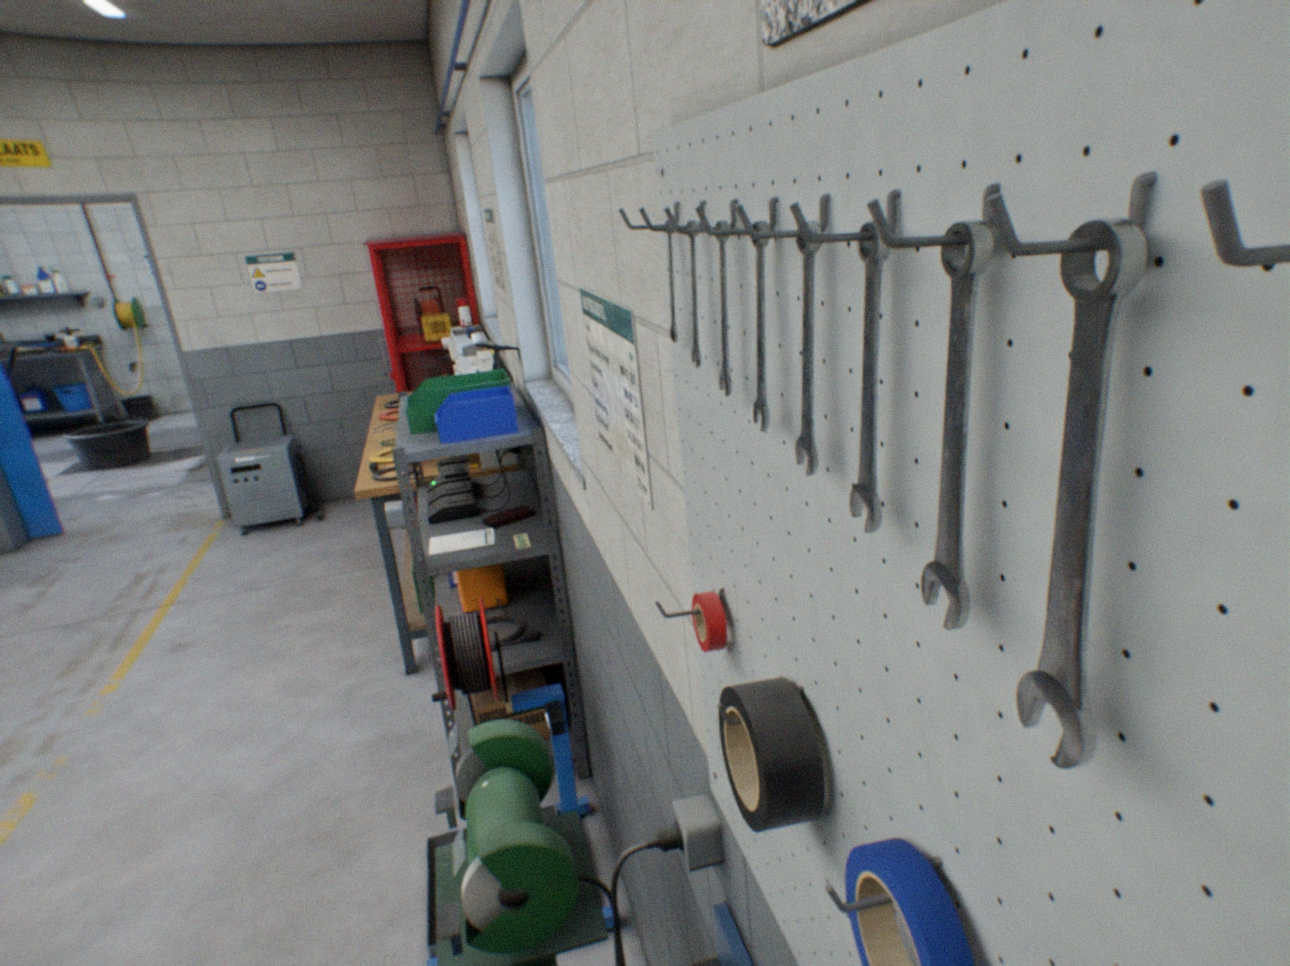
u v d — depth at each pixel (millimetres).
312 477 6370
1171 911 359
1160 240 303
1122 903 385
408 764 3287
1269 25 264
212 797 3235
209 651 4336
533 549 2819
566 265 1728
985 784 471
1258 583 290
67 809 3291
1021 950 469
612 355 1394
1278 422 274
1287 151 261
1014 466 398
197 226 5758
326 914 2643
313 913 2653
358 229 5991
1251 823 313
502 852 1274
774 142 597
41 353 9140
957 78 394
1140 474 327
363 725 3568
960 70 391
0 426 6017
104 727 3782
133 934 2690
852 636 606
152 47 5461
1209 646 312
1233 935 334
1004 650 431
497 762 1549
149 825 3135
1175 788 341
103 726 3790
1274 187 265
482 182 3452
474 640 2314
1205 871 337
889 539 527
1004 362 393
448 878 1529
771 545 738
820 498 618
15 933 2792
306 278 5995
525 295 3055
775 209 607
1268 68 264
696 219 791
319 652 4205
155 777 3396
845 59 532
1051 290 356
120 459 7938
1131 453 330
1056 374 361
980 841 488
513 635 3068
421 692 3761
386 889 2707
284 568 5273
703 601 895
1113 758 370
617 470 1553
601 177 1266
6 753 3702
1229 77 274
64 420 9861
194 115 5593
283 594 4905
